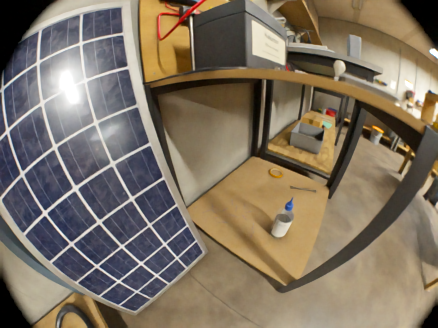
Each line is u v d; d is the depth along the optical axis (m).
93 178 0.238
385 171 1.078
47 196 0.144
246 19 0.158
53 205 0.157
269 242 0.531
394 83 1.137
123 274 0.318
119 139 0.272
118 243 0.306
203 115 0.576
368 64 0.302
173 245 0.468
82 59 0.131
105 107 0.223
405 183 0.075
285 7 0.493
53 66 0.080
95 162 0.237
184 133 0.539
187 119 0.522
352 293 0.353
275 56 0.277
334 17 1.156
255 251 0.505
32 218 0.103
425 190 0.672
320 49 0.426
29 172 0.099
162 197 0.402
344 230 0.647
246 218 0.632
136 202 0.339
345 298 0.349
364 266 0.437
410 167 0.065
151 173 0.359
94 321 0.173
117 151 0.275
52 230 0.150
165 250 0.443
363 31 0.954
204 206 0.695
